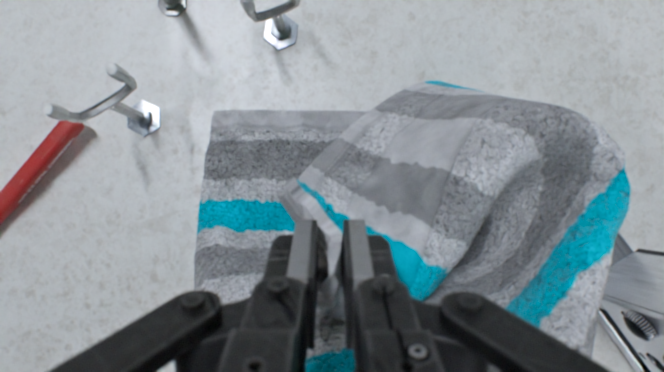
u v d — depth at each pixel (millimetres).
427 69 280
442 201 187
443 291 203
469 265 237
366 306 102
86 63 281
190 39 281
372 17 281
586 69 279
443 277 191
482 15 281
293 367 84
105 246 277
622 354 273
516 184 216
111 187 278
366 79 280
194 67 281
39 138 280
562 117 184
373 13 281
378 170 215
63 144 264
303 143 261
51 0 283
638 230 275
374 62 280
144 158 279
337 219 203
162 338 92
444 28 280
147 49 281
